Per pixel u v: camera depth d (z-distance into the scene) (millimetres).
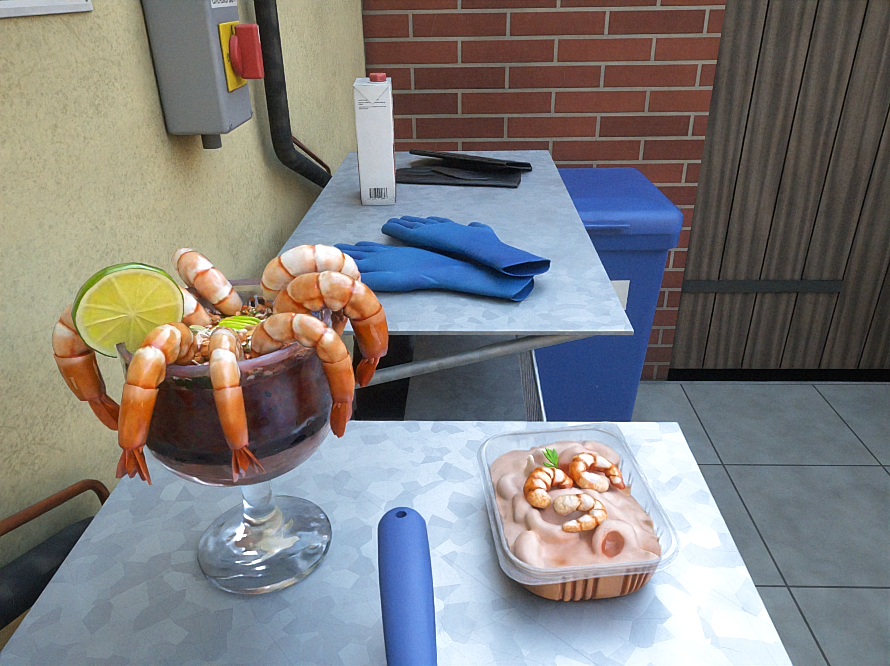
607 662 375
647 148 2264
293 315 342
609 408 2040
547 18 2095
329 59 1613
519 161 1419
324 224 1066
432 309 783
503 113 2227
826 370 2721
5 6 478
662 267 1805
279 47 1015
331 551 451
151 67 706
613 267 1797
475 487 506
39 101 522
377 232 1028
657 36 2108
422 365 772
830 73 2197
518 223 1056
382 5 2092
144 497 502
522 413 903
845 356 2662
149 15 684
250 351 363
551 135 2254
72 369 361
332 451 548
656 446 547
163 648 387
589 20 2094
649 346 2600
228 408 312
